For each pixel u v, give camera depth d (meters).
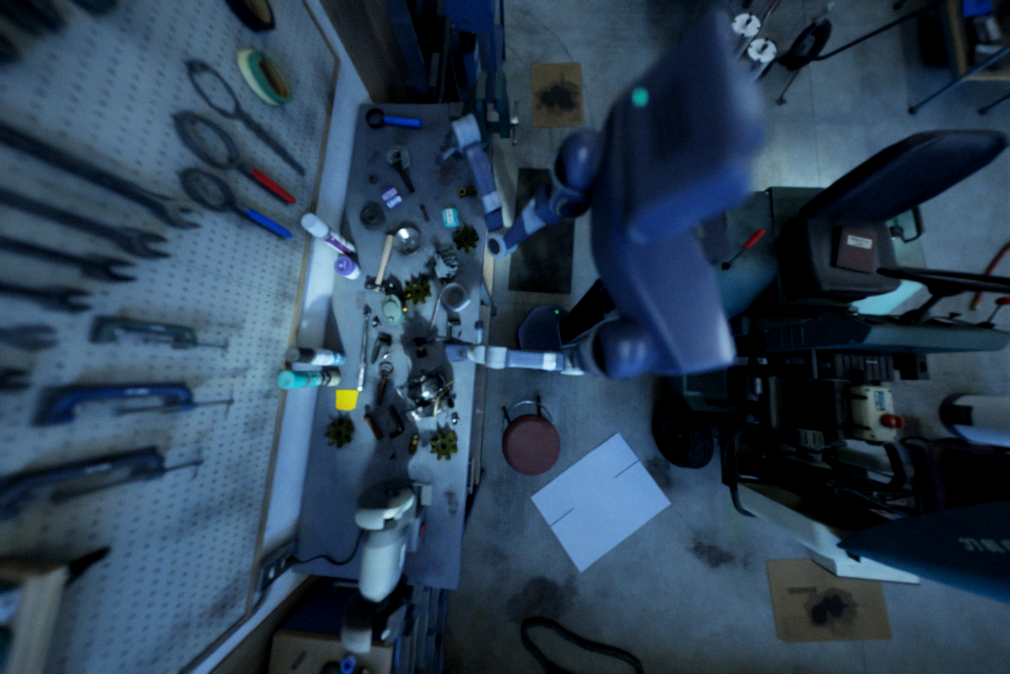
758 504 1.178
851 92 1.961
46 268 0.391
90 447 0.441
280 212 0.758
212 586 0.635
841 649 1.530
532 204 0.585
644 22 2.121
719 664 1.549
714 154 0.191
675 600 1.600
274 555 0.797
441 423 0.913
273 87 0.717
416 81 1.132
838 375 0.949
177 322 0.544
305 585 0.946
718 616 1.579
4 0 0.337
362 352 0.932
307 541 0.885
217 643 0.649
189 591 0.589
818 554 0.974
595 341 0.439
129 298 0.475
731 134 0.185
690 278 0.364
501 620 1.631
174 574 0.561
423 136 1.058
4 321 0.372
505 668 1.598
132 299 0.479
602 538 1.657
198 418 0.589
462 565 1.681
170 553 0.553
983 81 1.923
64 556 0.421
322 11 0.891
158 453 0.525
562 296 1.870
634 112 0.247
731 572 1.605
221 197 0.610
